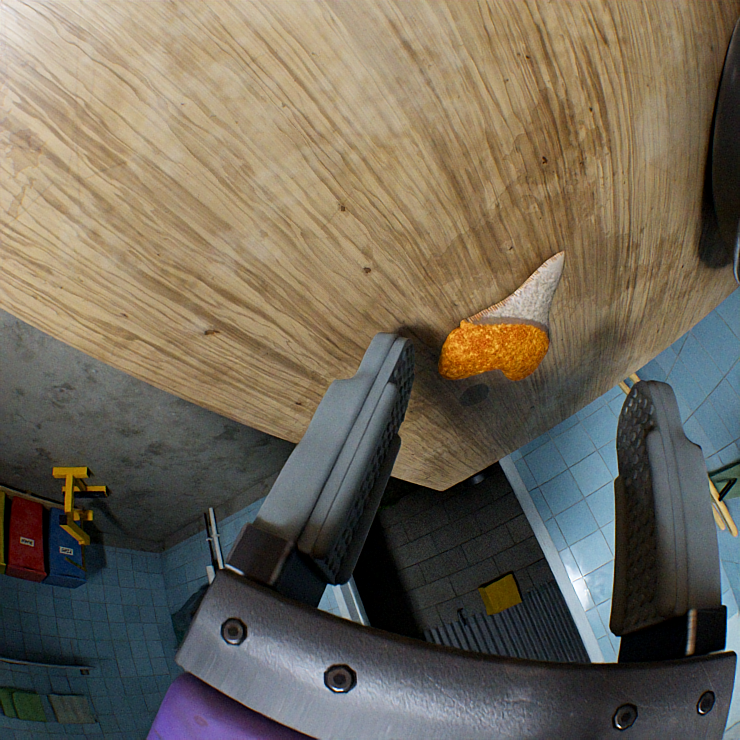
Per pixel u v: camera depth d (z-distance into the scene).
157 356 0.096
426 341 0.136
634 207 0.109
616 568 0.072
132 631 1.792
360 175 0.076
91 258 0.063
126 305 0.078
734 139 0.059
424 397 0.170
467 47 0.053
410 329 0.128
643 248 0.132
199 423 1.513
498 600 2.491
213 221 0.072
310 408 0.146
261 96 0.053
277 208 0.076
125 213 0.060
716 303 0.231
